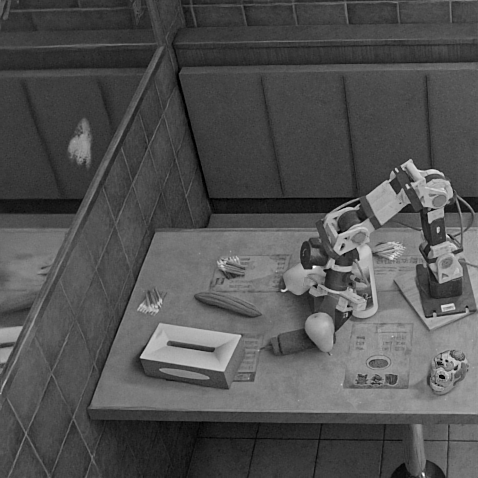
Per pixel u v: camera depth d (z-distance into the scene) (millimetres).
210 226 3106
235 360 2240
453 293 2388
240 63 2849
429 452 2950
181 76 2836
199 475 2914
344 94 2854
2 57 1805
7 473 1826
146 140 2610
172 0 2817
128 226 2470
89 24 2203
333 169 3036
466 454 2940
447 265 2322
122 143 2376
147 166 2610
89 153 2203
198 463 2947
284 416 2175
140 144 2559
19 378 1884
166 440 2732
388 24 2834
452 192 2206
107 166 2282
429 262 2306
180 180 2886
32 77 1926
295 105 2885
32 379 1938
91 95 2215
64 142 2072
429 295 2402
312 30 2826
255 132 2955
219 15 2915
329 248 2137
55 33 2029
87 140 2192
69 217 2095
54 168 2024
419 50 2799
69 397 2108
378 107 2879
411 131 2931
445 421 2165
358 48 2802
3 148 1808
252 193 3115
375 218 2143
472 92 2835
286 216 3129
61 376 2071
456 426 3020
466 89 2829
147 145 2611
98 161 2253
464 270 2464
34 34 1934
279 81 2835
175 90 2843
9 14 1831
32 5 1925
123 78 2409
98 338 2272
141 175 2564
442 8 2875
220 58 2840
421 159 2998
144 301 2437
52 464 2018
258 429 3038
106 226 2328
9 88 1832
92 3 2220
